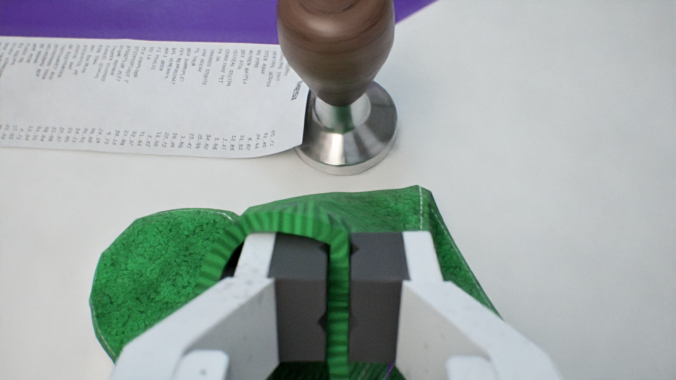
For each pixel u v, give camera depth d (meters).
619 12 0.267
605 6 0.269
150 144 0.244
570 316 0.202
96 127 0.249
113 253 0.214
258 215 0.093
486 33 0.265
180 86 0.258
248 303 0.078
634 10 0.267
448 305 0.077
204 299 0.077
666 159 0.229
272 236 0.094
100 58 0.268
